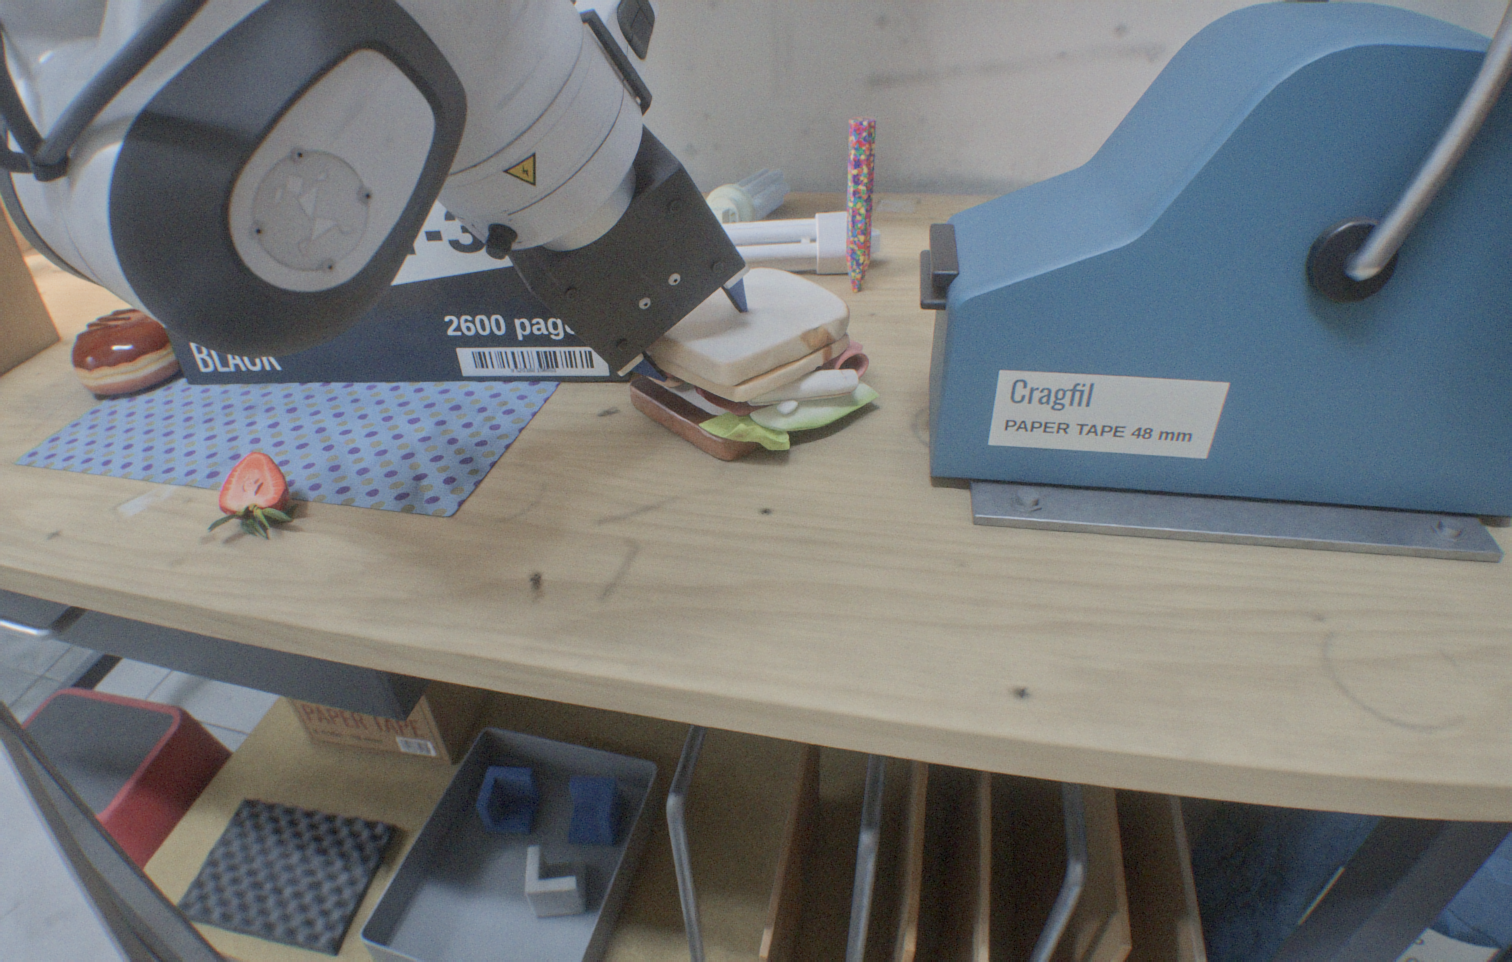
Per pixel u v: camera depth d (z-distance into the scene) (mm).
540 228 311
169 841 1069
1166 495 386
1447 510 353
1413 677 289
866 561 372
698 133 875
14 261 636
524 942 938
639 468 449
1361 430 342
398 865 1032
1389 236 280
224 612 377
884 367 526
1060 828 747
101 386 559
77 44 246
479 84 257
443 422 505
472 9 239
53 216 231
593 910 967
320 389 556
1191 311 332
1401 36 256
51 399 587
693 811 1075
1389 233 280
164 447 507
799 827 826
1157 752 278
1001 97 779
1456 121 253
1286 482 366
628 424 489
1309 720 280
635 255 365
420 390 543
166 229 196
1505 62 233
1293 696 290
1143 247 322
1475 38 249
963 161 823
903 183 852
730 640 337
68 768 1100
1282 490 369
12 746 314
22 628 493
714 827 1053
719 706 321
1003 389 372
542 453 469
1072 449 382
